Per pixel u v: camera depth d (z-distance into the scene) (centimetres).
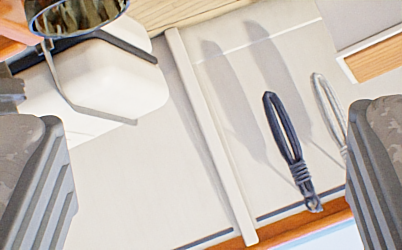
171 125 267.1
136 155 263.5
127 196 259.4
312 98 271.6
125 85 192.0
